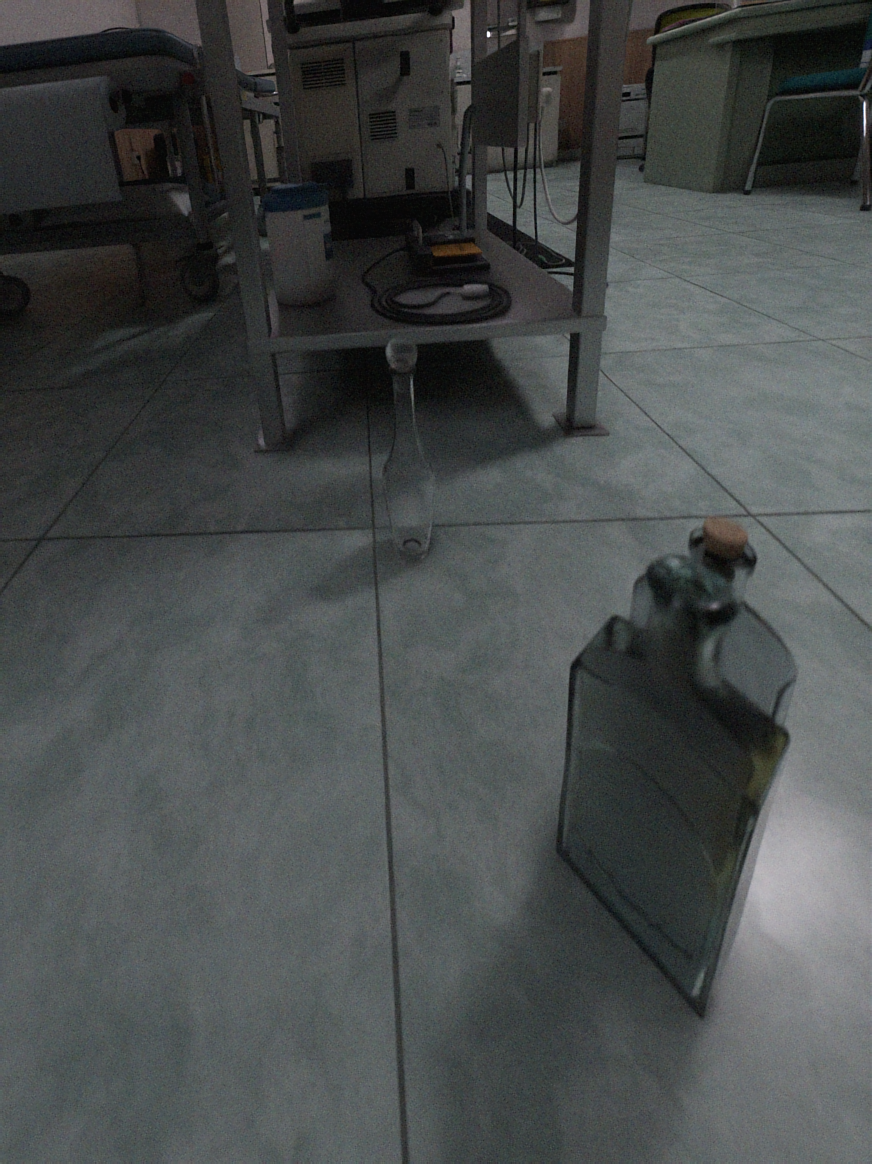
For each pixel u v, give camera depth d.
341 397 0.841
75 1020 0.257
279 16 1.076
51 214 1.441
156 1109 0.231
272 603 0.479
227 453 0.721
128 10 4.125
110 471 0.708
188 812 0.334
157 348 1.141
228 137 0.594
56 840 0.327
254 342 0.673
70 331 1.321
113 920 0.290
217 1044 0.246
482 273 0.858
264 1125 0.224
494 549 0.512
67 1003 0.263
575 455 0.639
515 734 0.357
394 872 0.297
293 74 1.365
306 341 0.667
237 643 0.444
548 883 0.286
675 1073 0.226
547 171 3.810
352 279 0.905
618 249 1.536
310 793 0.337
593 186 0.584
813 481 0.556
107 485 0.678
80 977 0.271
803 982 0.246
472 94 1.113
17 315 1.519
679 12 3.078
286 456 0.699
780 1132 0.211
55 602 0.505
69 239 1.418
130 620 0.477
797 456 0.596
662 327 0.974
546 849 0.299
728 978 0.249
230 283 1.621
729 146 2.226
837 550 0.471
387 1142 0.218
